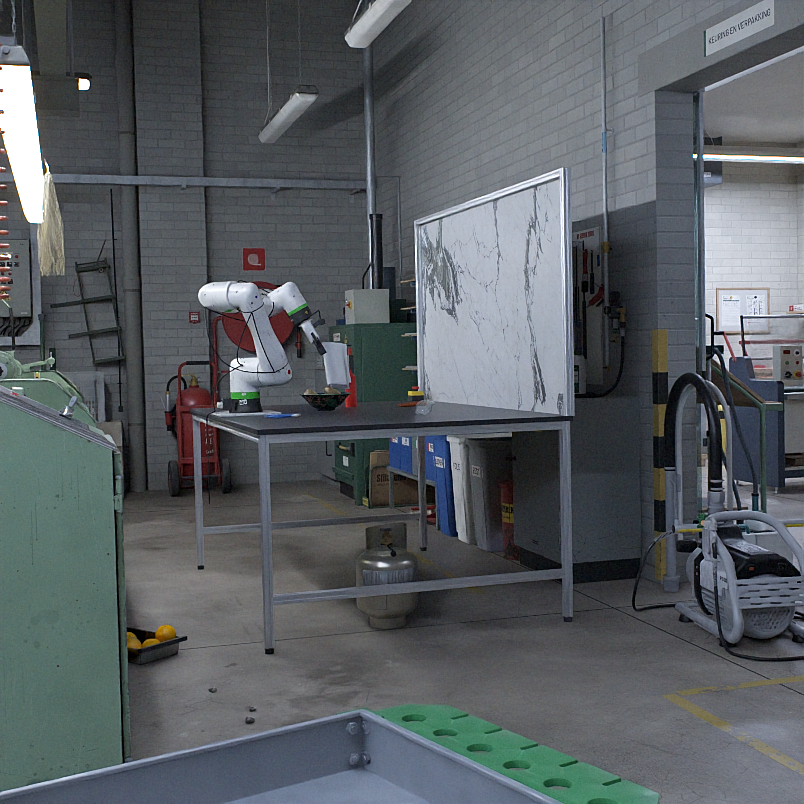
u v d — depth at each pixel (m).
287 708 3.608
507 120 6.951
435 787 1.007
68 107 7.434
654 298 5.297
